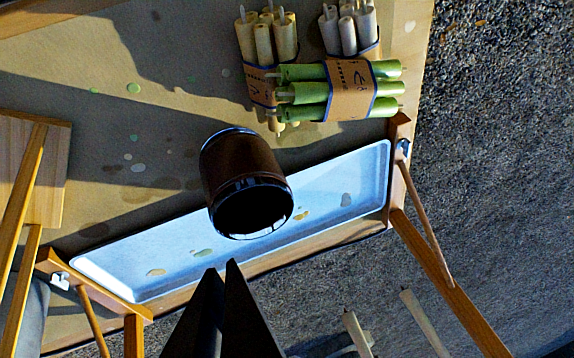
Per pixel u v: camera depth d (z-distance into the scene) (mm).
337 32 279
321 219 532
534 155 2057
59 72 262
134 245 435
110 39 256
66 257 406
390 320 3764
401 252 2474
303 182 451
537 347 14958
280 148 394
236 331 112
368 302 3058
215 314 139
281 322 2717
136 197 378
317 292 2507
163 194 388
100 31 250
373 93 255
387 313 3532
